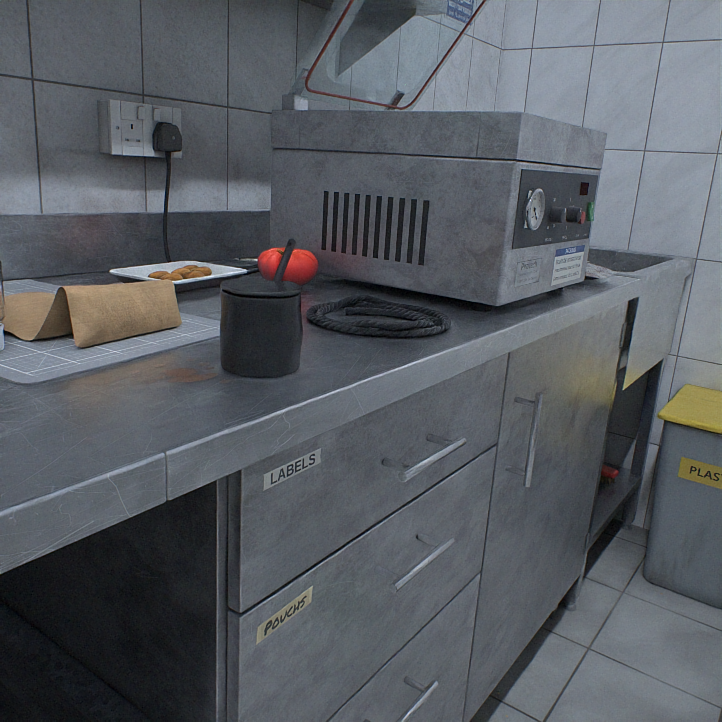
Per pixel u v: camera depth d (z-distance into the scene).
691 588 1.875
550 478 1.334
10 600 0.889
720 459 1.750
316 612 0.729
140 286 0.768
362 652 0.836
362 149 1.088
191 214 1.298
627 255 2.073
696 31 1.893
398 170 1.056
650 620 1.779
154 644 0.699
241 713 0.656
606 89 2.060
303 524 0.674
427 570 0.944
